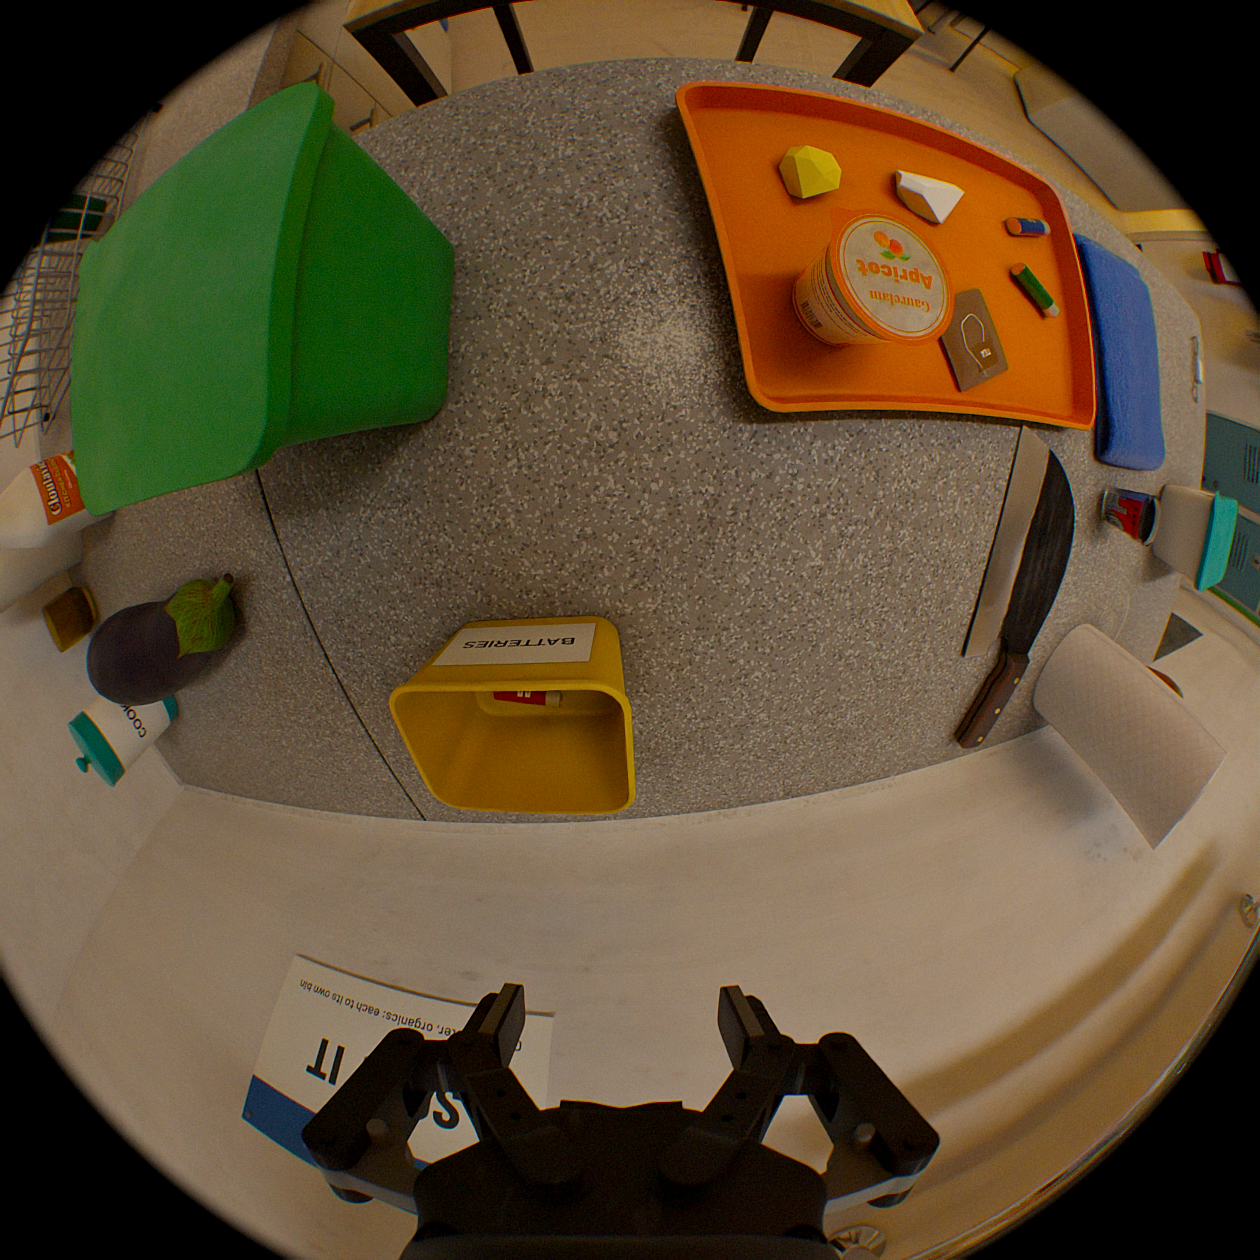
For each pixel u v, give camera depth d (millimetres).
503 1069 62
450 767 246
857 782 354
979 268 128
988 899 215
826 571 247
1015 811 274
